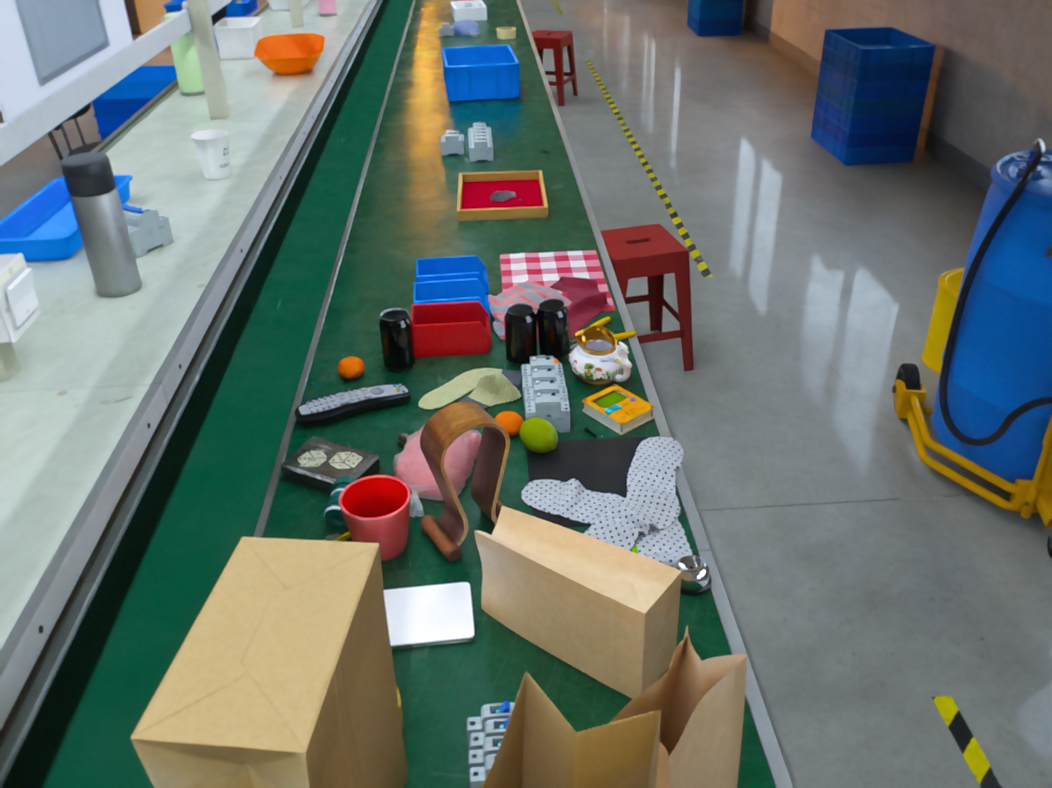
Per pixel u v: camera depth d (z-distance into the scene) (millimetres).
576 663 1209
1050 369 2386
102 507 1001
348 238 2543
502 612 1276
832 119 5481
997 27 4731
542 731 773
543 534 1238
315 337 2029
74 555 929
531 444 1607
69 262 1563
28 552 922
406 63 4489
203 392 1850
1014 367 2439
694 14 8910
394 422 1738
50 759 1114
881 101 5152
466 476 1586
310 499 1541
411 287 2256
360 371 1871
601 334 1858
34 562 909
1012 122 4643
